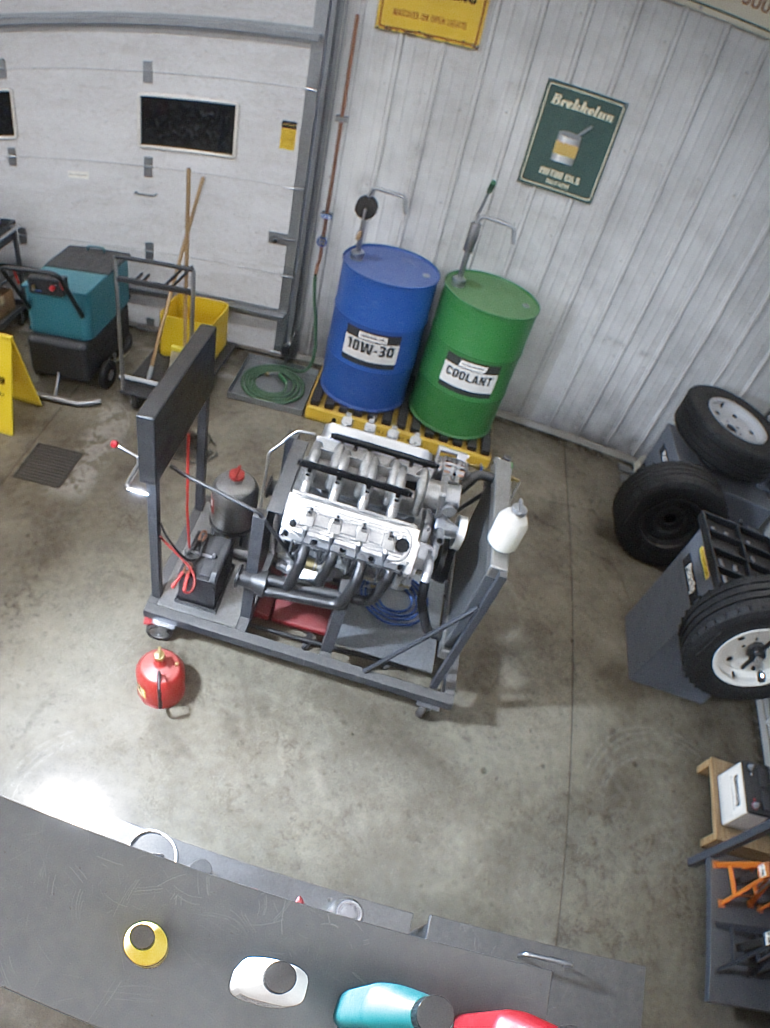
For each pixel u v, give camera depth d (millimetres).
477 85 2650
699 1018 2124
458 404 3628
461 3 2343
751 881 2197
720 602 2278
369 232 3553
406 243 3531
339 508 2243
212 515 3017
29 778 2631
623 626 3273
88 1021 702
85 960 743
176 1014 714
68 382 4159
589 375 3764
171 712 2847
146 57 2964
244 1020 714
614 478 3998
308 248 3743
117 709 2839
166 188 3624
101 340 3877
